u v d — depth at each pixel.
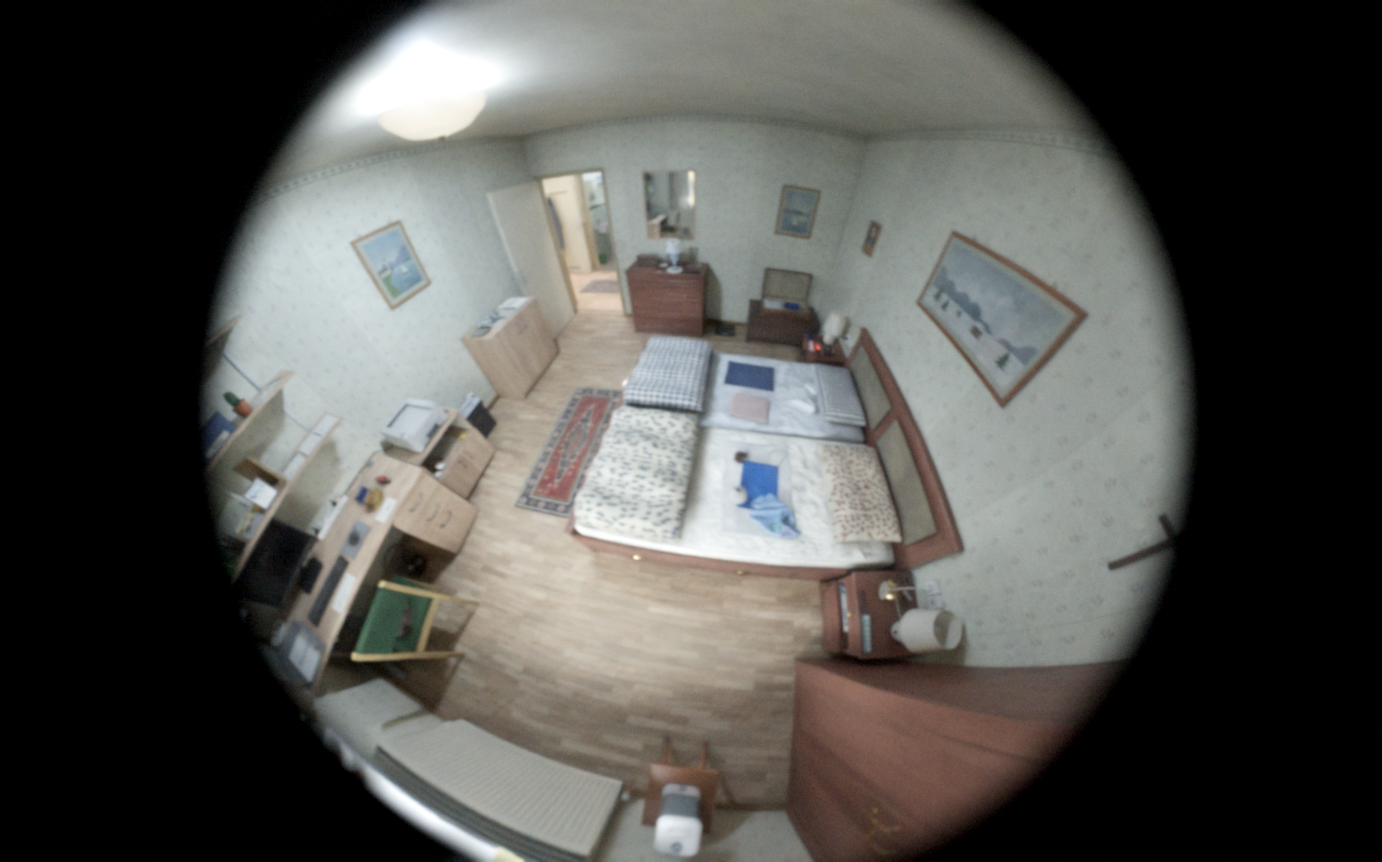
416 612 1.061
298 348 0.851
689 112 1.926
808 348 2.616
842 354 2.564
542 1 0.280
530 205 2.531
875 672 0.884
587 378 3.056
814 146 2.058
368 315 1.283
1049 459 0.622
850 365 2.335
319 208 0.743
